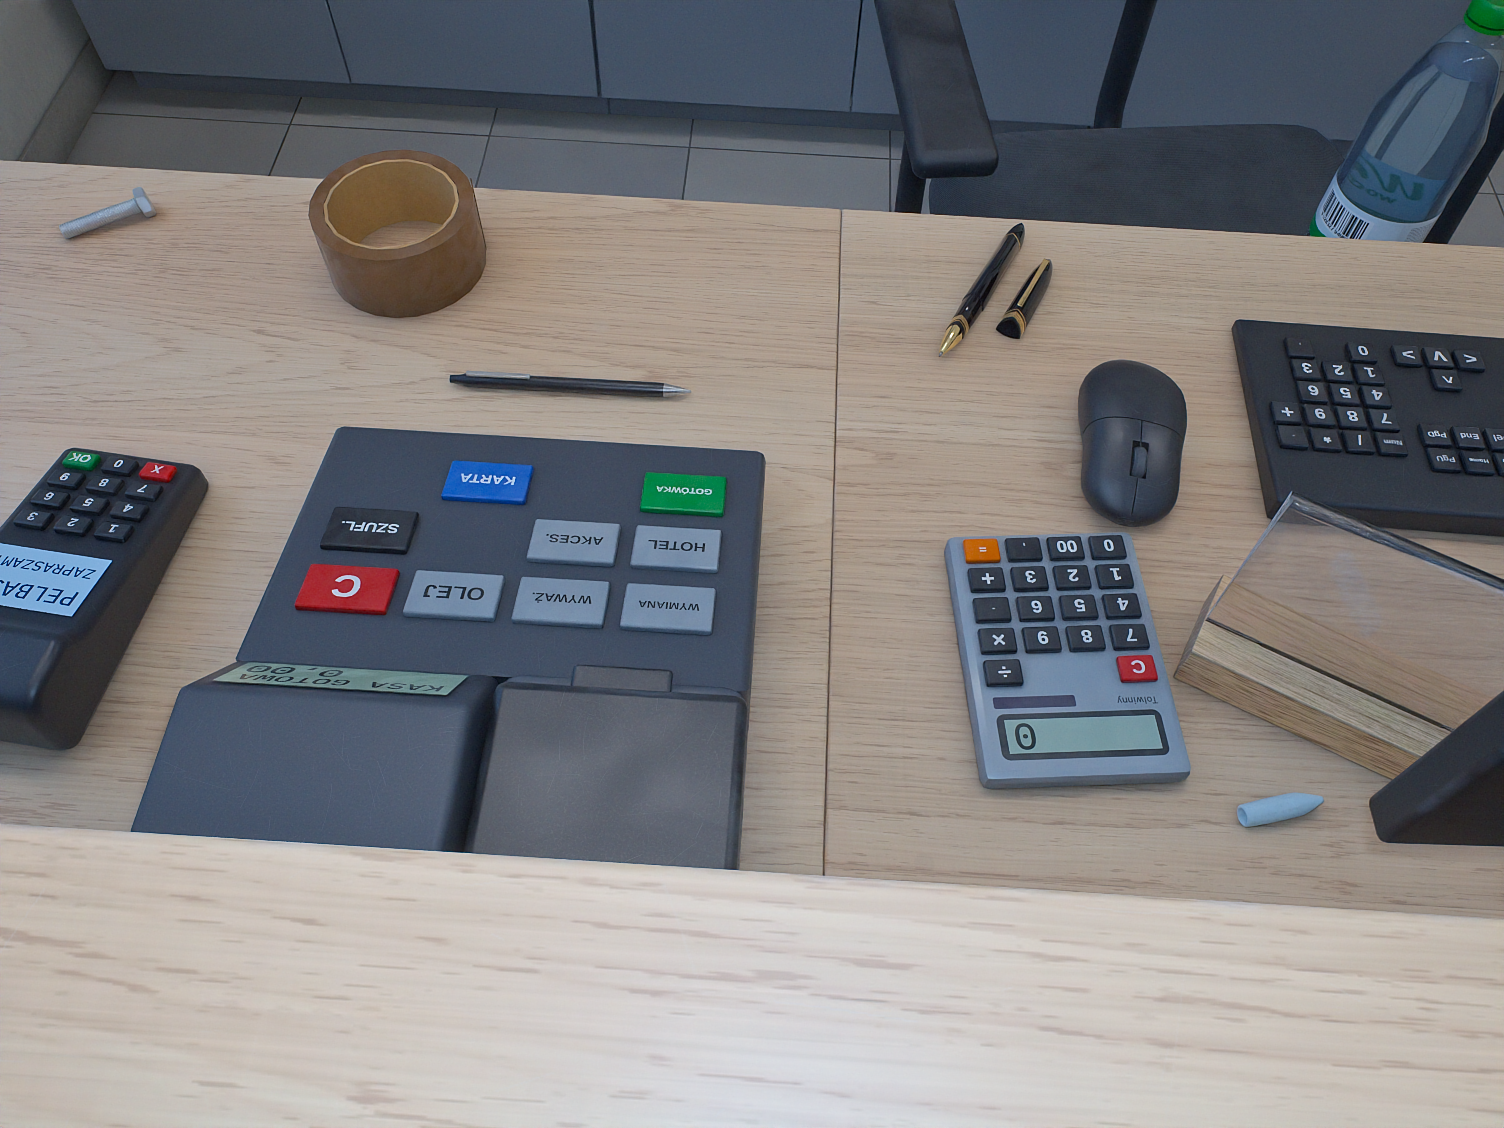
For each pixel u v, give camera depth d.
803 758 0.597
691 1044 0.212
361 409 0.709
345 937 0.221
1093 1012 0.217
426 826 0.470
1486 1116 0.209
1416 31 1.740
